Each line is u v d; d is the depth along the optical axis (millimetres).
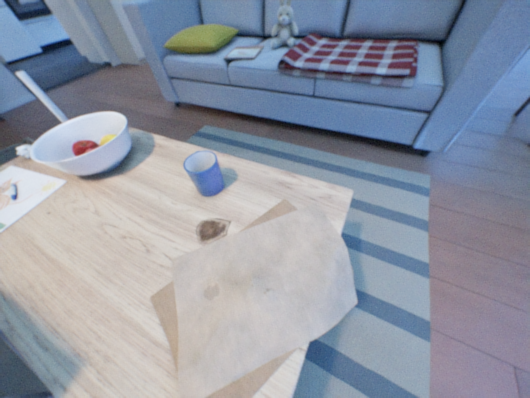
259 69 1220
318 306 350
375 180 1087
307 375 611
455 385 575
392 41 1192
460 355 615
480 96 849
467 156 1153
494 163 1102
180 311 361
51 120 1898
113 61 2835
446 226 889
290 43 1294
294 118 1353
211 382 280
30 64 3310
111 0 2281
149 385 303
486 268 766
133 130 795
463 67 811
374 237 878
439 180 1057
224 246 437
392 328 667
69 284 413
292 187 534
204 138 1483
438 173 1089
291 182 546
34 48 3594
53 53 3687
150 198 551
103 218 519
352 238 884
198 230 472
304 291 360
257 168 593
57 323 368
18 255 468
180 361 304
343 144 1314
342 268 402
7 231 517
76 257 452
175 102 1828
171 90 1674
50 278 425
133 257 441
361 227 914
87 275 423
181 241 457
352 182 1091
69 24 2715
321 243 422
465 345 629
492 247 814
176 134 1559
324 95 1150
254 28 1518
